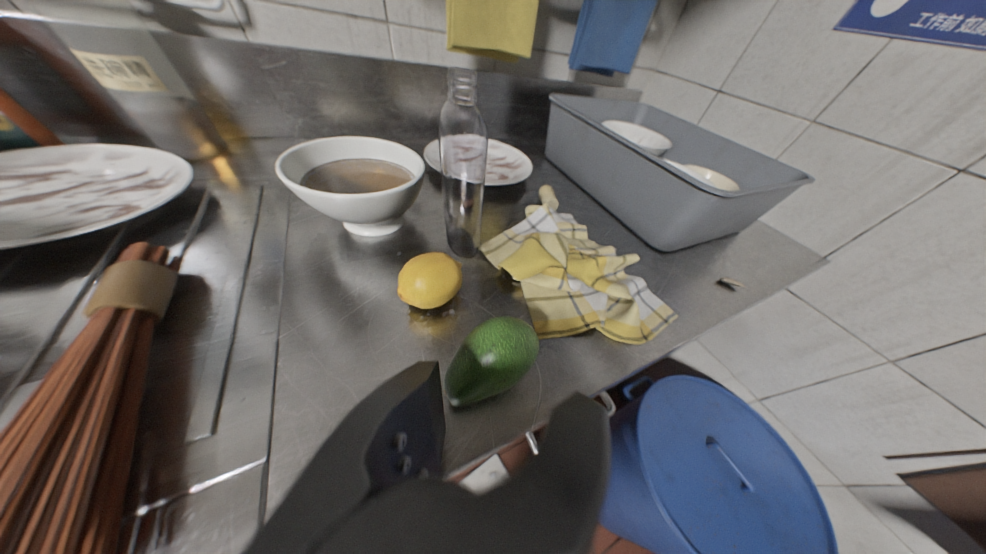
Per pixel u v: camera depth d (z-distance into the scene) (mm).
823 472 558
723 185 492
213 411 164
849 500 532
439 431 146
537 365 227
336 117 437
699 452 542
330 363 199
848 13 389
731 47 515
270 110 396
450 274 224
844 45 400
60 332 182
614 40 460
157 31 305
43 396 132
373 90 432
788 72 458
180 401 167
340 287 247
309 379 189
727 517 473
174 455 150
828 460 546
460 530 60
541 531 60
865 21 379
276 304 224
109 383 146
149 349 175
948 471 416
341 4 357
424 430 123
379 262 277
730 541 450
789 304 537
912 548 472
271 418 170
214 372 179
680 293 327
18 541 105
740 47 504
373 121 464
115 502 126
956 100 337
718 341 684
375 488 85
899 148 381
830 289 480
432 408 130
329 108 424
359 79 414
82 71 303
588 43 439
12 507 105
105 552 116
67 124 326
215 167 341
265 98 384
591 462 79
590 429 95
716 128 570
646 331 272
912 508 460
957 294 370
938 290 383
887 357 441
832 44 410
